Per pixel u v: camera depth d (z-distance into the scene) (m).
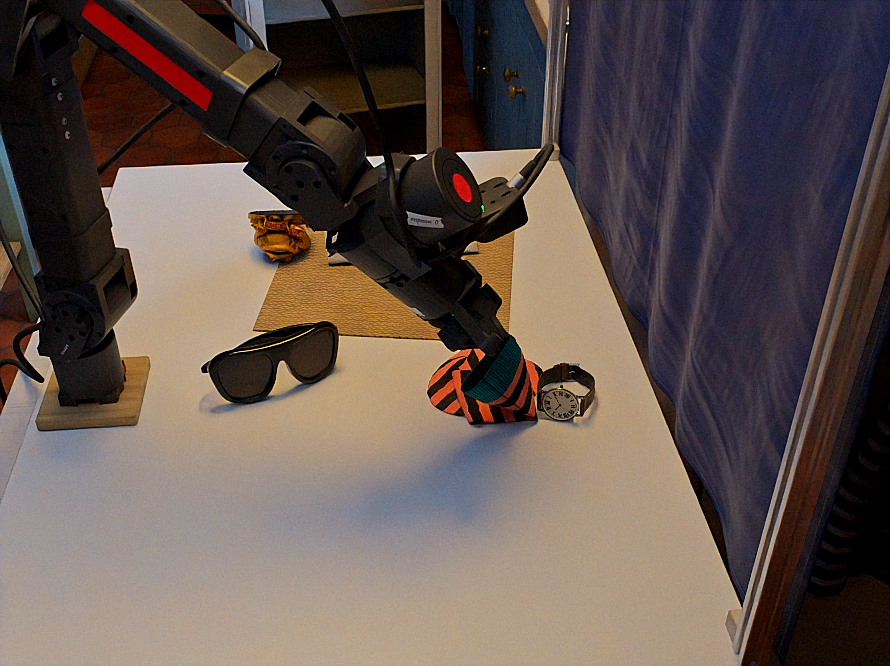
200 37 0.731
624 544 0.831
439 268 0.809
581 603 0.783
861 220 0.518
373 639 0.758
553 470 0.901
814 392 0.585
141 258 1.190
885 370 1.113
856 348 0.563
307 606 0.782
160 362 1.030
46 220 0.836
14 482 0.893
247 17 2.596
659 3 0.928
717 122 0.804
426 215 0.739
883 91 0.489
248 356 0.952
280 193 0.760
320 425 0.951
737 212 0.754
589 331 1.069
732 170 0.754
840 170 0.589
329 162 0.734
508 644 0.753
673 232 0.908
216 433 0.943
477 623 0.769
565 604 0.783
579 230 1.236
